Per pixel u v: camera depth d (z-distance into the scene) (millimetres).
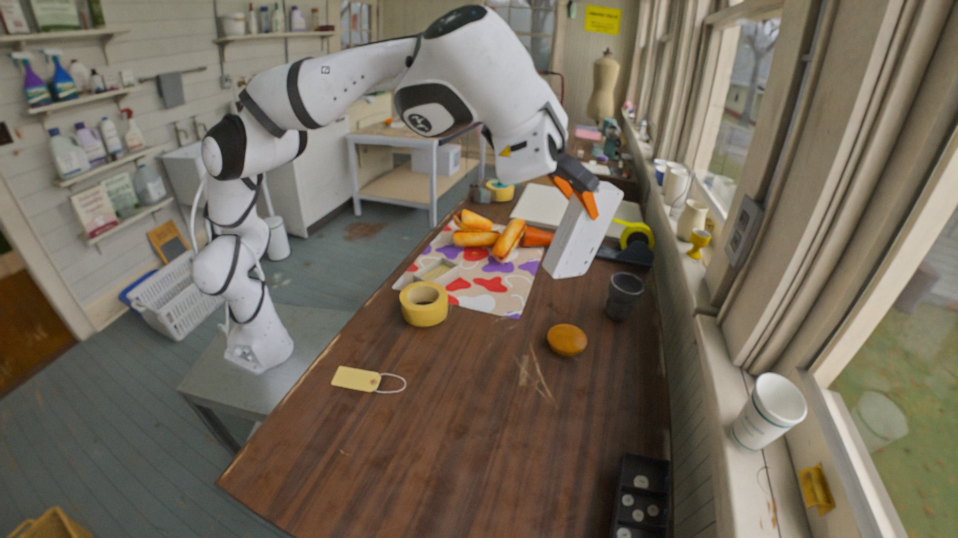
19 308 1510
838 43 287
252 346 819
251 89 453
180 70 1705
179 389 751
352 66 453
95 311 1475
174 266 1770
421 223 2856
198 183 1693
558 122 376
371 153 3075
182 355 1488
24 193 1020
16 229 1003
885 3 206
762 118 505
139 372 1338
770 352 450
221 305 1853
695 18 1047
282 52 2513
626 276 878
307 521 424
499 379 701
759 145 515
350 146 2552
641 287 844
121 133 1457
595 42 3224
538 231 1120
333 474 498
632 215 1381
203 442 1132
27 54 828
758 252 488
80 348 1365
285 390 818
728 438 390
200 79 1877
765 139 493
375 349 744
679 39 1184
